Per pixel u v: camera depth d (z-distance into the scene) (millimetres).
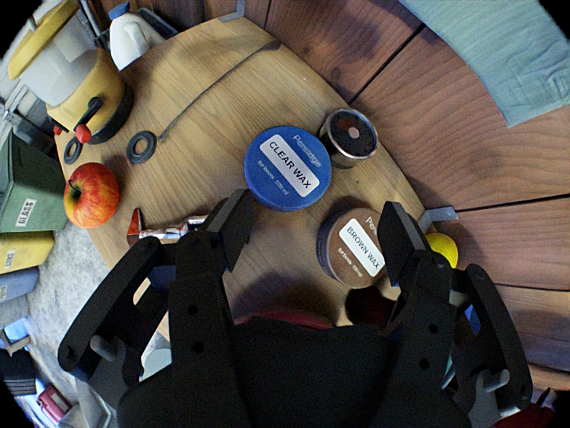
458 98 137
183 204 210
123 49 215
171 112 211
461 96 132
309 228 241
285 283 230
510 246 169
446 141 186
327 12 162
